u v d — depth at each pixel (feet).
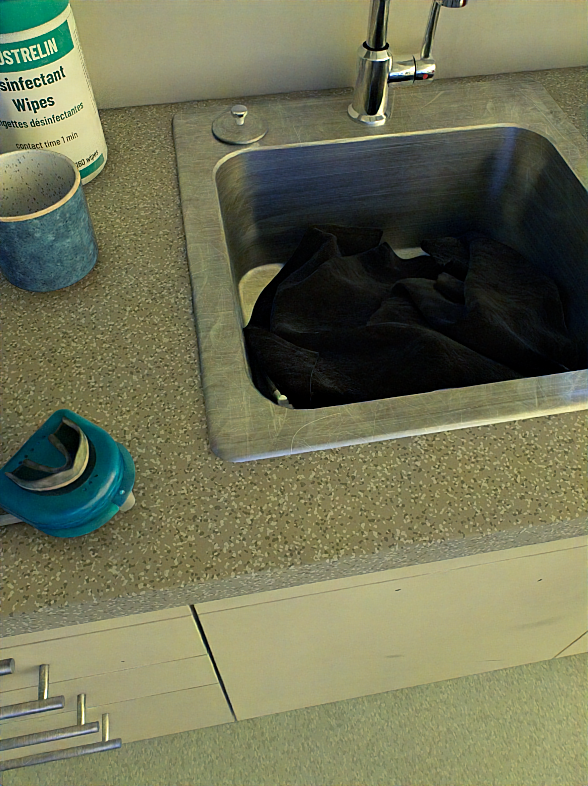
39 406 1.722
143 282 2.007
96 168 2.289
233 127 2.468
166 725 3.239
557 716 3.948
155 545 1.489
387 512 1.542
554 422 1.700
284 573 1.480
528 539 1.593
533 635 3.093
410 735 3.882
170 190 2.287
